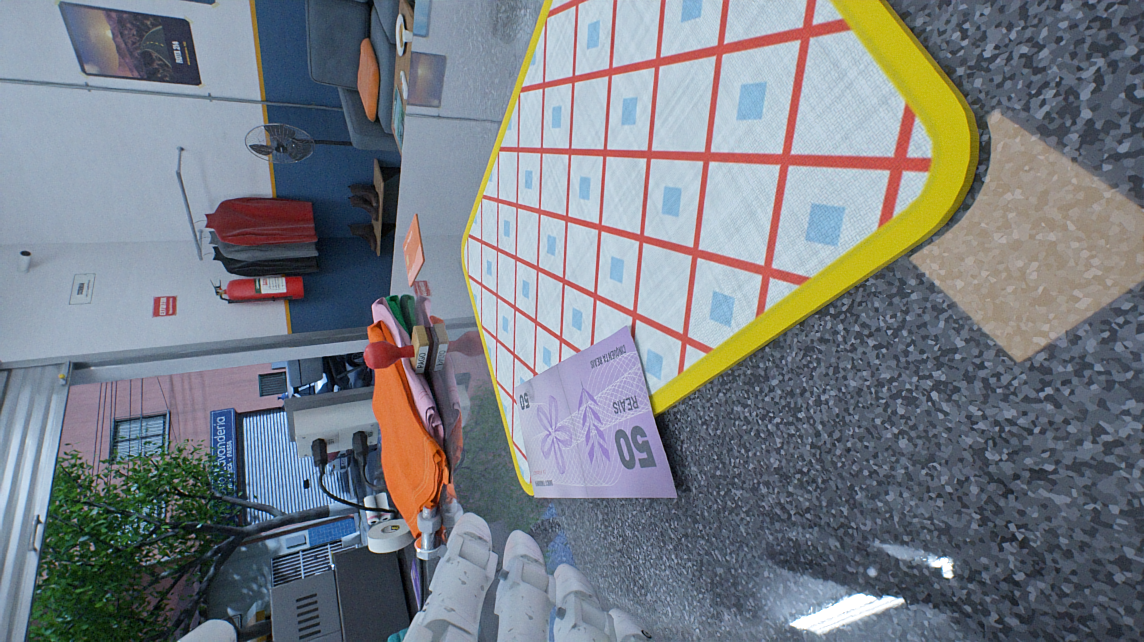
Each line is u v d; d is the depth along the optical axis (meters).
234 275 4.137
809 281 0.143
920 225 0.116
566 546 0.308
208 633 0.116
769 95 0.148
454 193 0.433
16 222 3.641
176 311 3.782
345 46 3.311
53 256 3.773
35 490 2.787
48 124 3.283
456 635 0.117
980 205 0.110
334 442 0.865
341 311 4.222
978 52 0.107
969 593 0.119
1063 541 0.103
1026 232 0.103
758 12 0.148
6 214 3.579
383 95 3.159
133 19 3.052
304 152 3.716
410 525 0.646
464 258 0.413
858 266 0.130
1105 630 0.099
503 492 0.399
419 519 0.589
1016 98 0.103
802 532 0.158
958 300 0.115
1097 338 0.096
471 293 0.406
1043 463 0.105
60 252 3.811
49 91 3.160
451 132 0.424
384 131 3.360
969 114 0.108
